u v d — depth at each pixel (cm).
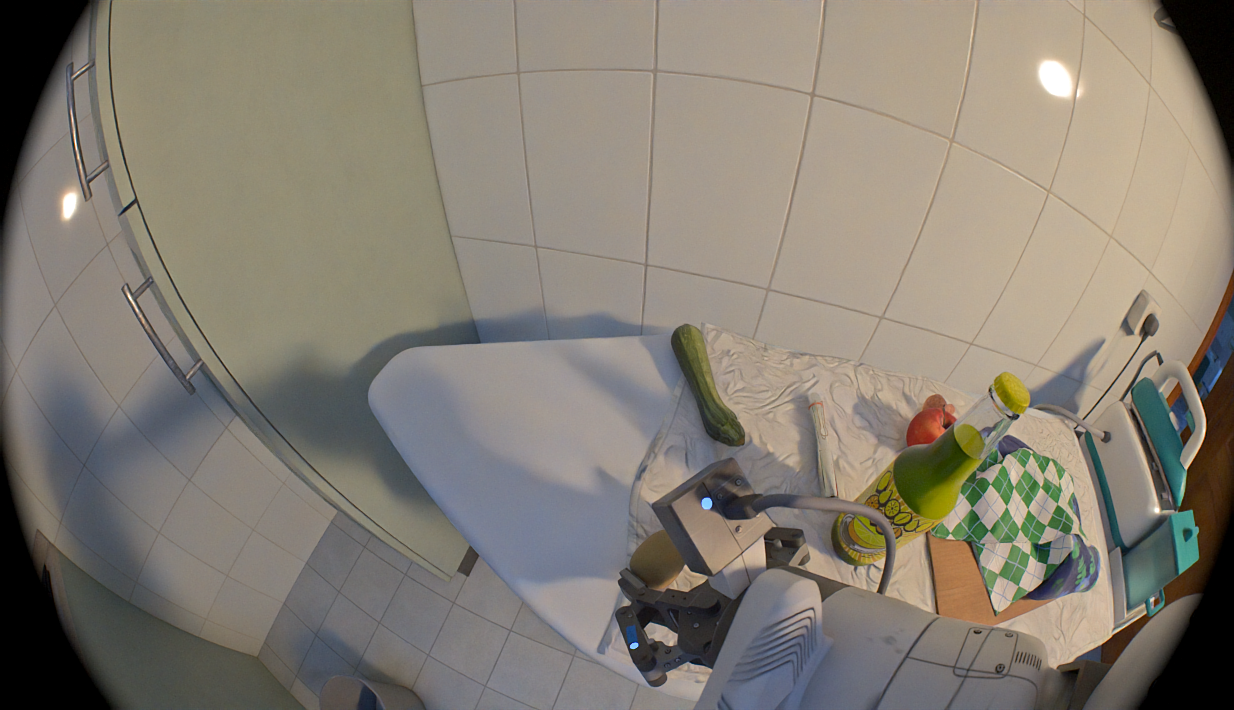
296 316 40.0
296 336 40.5
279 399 38.6
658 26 37.1
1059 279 34.5
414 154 54.1
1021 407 13.1
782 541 21.7
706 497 16.1
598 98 45.8
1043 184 28.7
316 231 40.3
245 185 27.5
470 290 78.8
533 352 46.9
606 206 56.8
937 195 38.3
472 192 61.9
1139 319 24.1
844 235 47.5
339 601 84.7
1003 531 23.4
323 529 101.5
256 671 49.0
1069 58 15.0
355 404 53.7
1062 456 30.5
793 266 53.5
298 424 42.2
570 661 83.1
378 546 102.5
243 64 20.2
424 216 61.2
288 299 38.2
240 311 31.0
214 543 55.3
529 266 69.4
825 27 30.9
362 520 56.7
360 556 98.5
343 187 42.6
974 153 32.3
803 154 42.6
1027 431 35.0
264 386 35.9
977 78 26.0
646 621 21.0
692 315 65.5
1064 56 15.5
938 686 5.8
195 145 18.9
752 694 8.6
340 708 48.3
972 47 23.7
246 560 66.0
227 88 19.8
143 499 33.9
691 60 39.1
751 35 34.7
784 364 45.7
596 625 24.8
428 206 61.4
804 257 52.0
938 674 6.2
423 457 35.3
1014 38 19.3
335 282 45.8
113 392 28.7
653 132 47.1
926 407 38.1
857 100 35.4
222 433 63.2
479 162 57.4
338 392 49.7
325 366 46.5
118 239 26.7
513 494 33.2
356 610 84.1
